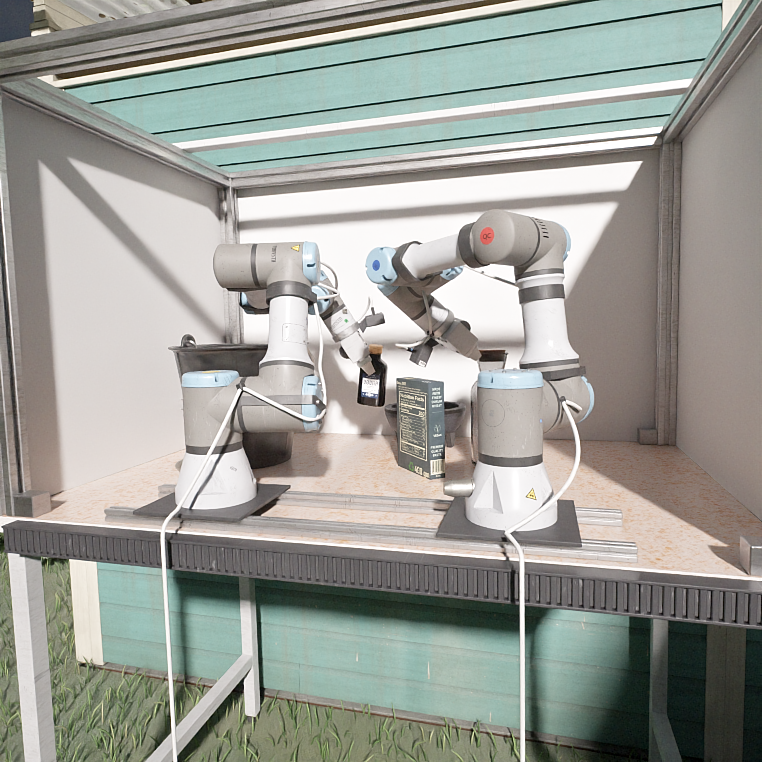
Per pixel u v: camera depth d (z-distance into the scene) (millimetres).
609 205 1391
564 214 1420
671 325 1343
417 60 1552
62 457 1089
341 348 1272
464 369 1519
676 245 1325
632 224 1382
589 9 1428
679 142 1305
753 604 633
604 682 1563
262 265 946
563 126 1473
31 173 1023
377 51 1579
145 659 1977
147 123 1793
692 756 1517
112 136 1176
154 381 1350
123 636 1994
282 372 888
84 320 1142
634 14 1402
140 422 1302
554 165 1416
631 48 1411
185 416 898
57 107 1030
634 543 714
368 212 1550
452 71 1530
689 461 1208
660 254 1340
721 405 1022
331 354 1614
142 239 1309
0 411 929
